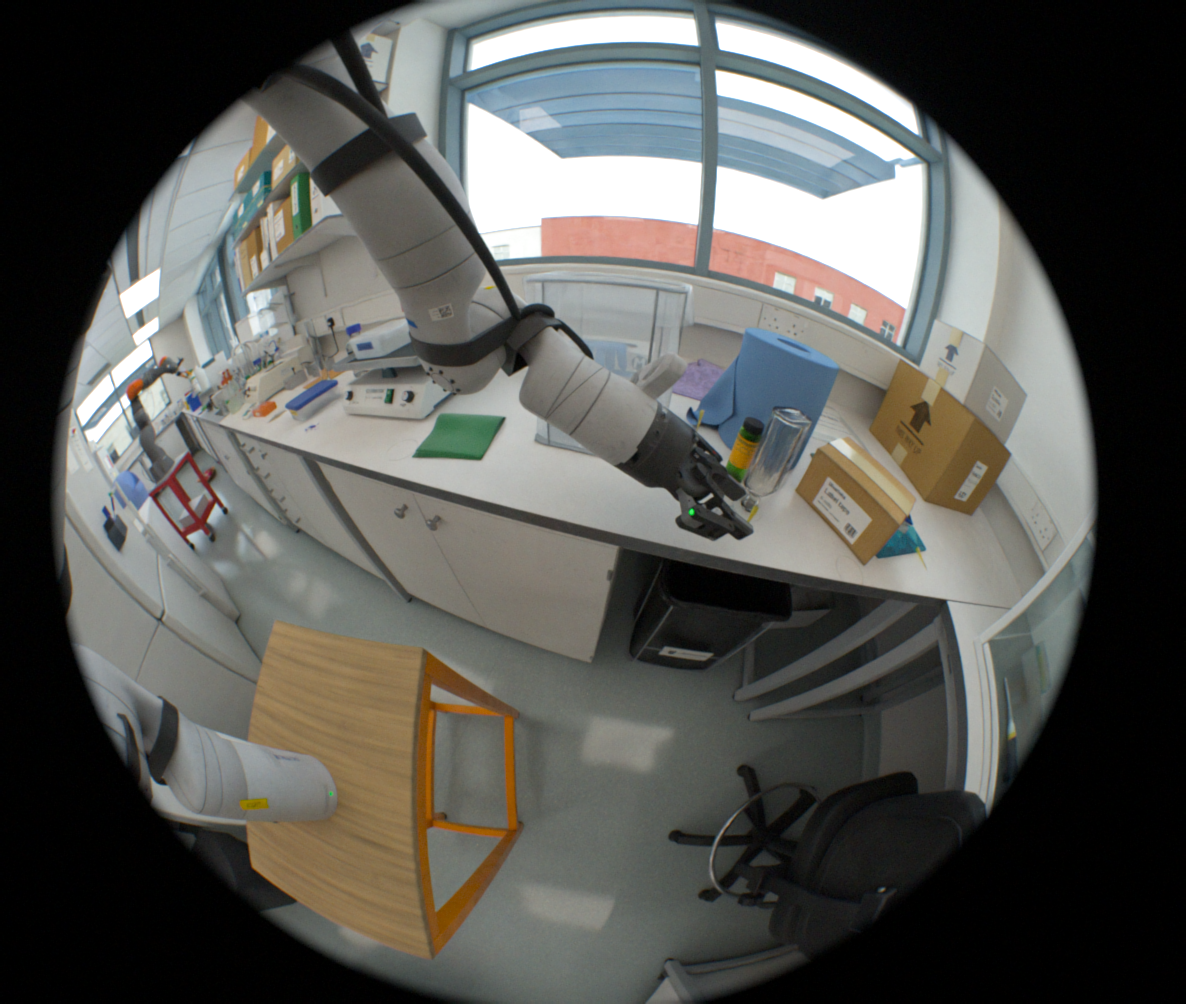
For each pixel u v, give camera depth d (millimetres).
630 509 371
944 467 319
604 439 243
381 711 245
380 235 95
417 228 100
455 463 436
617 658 1042
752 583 825
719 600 1058
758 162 908
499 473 419
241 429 631
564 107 662
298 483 795
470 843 489
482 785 669
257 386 737
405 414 525
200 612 523
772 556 315
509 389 626
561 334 907
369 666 283
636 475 268
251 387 742
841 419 619
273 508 1229
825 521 352
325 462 479
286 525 1444
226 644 566
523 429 503
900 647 309
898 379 454
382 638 1035
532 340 231
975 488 293
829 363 312
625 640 1095
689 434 252
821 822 188
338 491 674
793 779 578
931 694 360
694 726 826
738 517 279
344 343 1149
